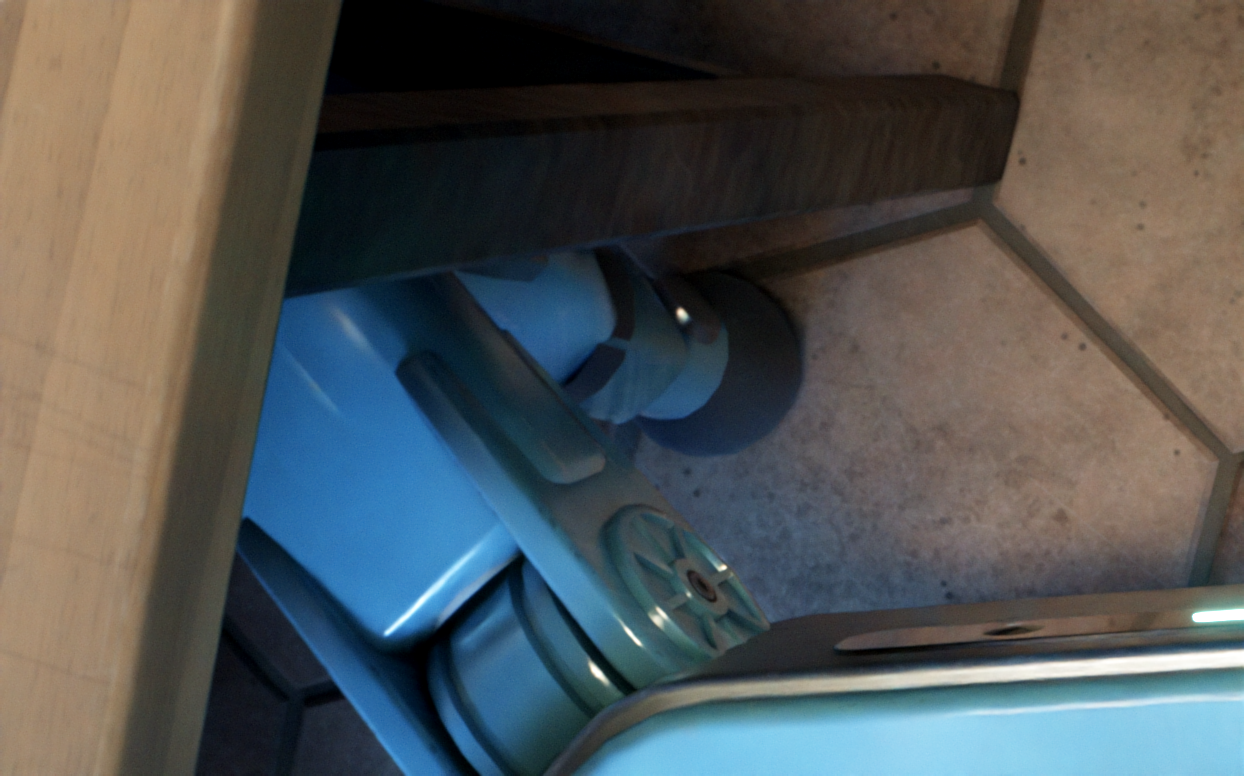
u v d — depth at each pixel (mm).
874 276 842
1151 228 823
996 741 579
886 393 848
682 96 613
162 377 391
